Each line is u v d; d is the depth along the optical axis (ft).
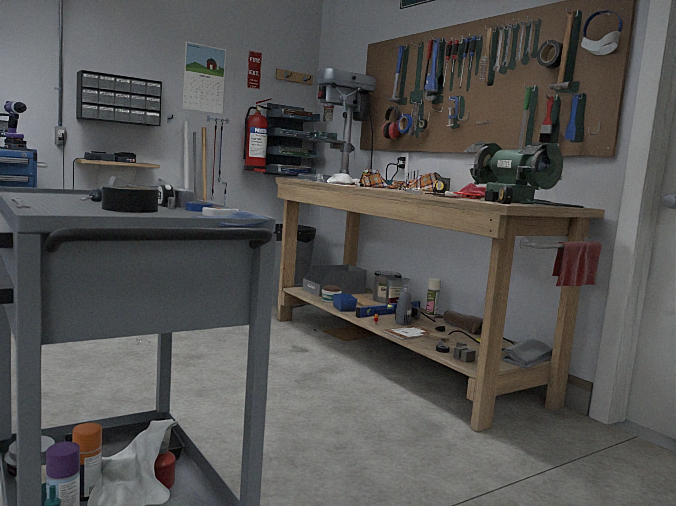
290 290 11.537
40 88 10.834
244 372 8.845
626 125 7.666
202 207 4.335
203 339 10.295
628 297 7.689
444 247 10.564
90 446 4.381
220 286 3.723
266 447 6.566
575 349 8.364
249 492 3.993
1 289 3.114
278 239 12.714
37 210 3.582
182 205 4.533
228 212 3.991
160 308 3.523
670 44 7.224
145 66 11.826
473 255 9.977
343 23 13.132
